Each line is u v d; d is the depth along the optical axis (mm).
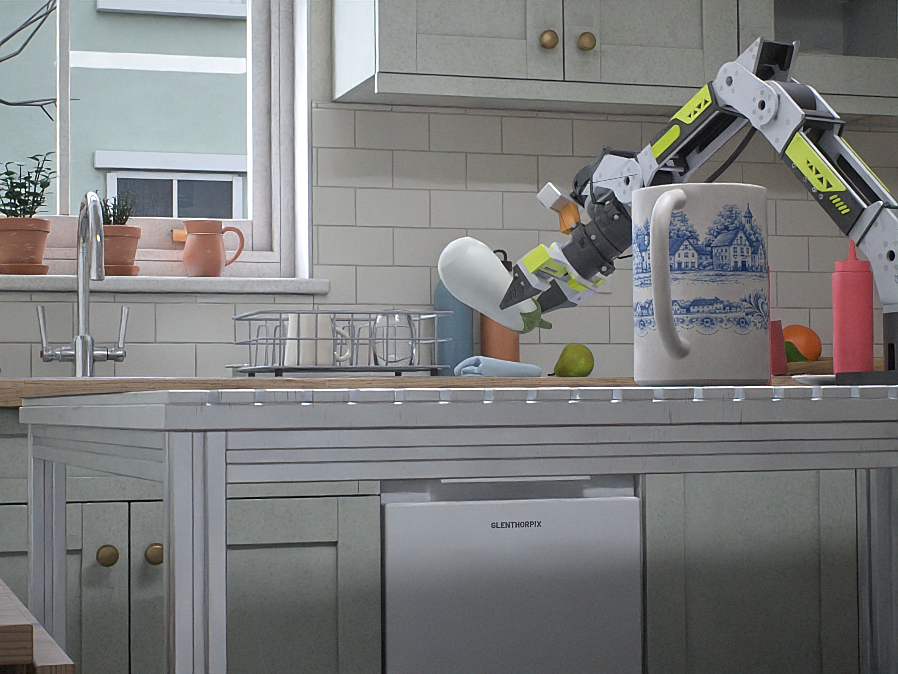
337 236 3524
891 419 1780
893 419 1781
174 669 1548
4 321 3327
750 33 3451
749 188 1999
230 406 1562
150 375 3405
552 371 3650
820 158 1985
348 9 3415
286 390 1579
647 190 2016
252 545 2879
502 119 3637
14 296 3334
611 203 2289
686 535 3107
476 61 3281
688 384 1985
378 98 3501
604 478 3088
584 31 3347
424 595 2955
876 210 1920
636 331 2038
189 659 1552
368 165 3549
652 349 2006
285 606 2891
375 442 1614
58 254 3478
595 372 3678
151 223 3556
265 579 2883
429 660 2953
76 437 2083
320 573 2911
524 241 3642
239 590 2870
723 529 3129
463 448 1653
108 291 3375
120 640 2803
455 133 3606
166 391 1552
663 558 3084
